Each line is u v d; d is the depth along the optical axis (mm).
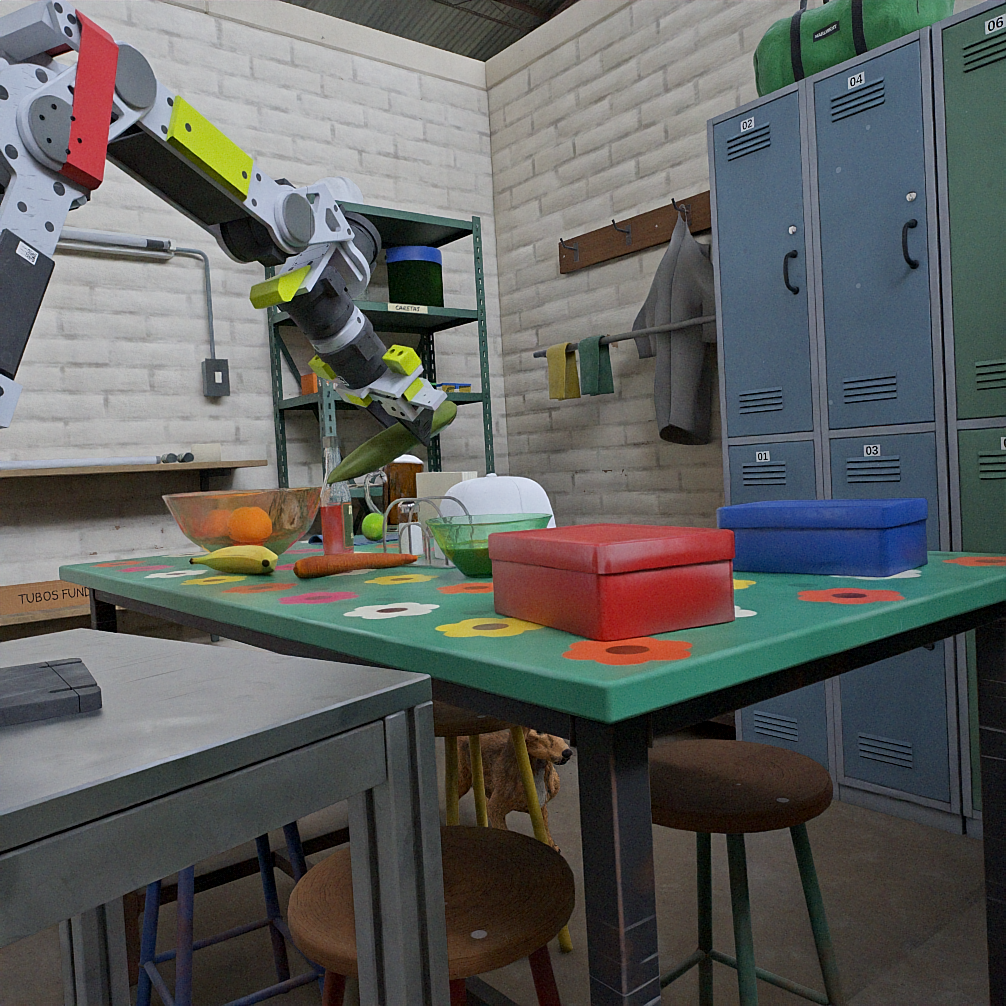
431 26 8782
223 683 548
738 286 2348
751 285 2316
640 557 633
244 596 995
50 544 2716
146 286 2906
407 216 3066
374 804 532
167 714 480
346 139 3360
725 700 638
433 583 1015
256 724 450
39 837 359
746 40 2768
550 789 1916
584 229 3380
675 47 2984
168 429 2944
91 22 599
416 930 525
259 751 441
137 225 2886
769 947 1584
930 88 1930
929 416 1978
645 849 583
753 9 2742
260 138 3149
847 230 2100
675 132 3008
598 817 578
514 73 3630
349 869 947
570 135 3406
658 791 1120
